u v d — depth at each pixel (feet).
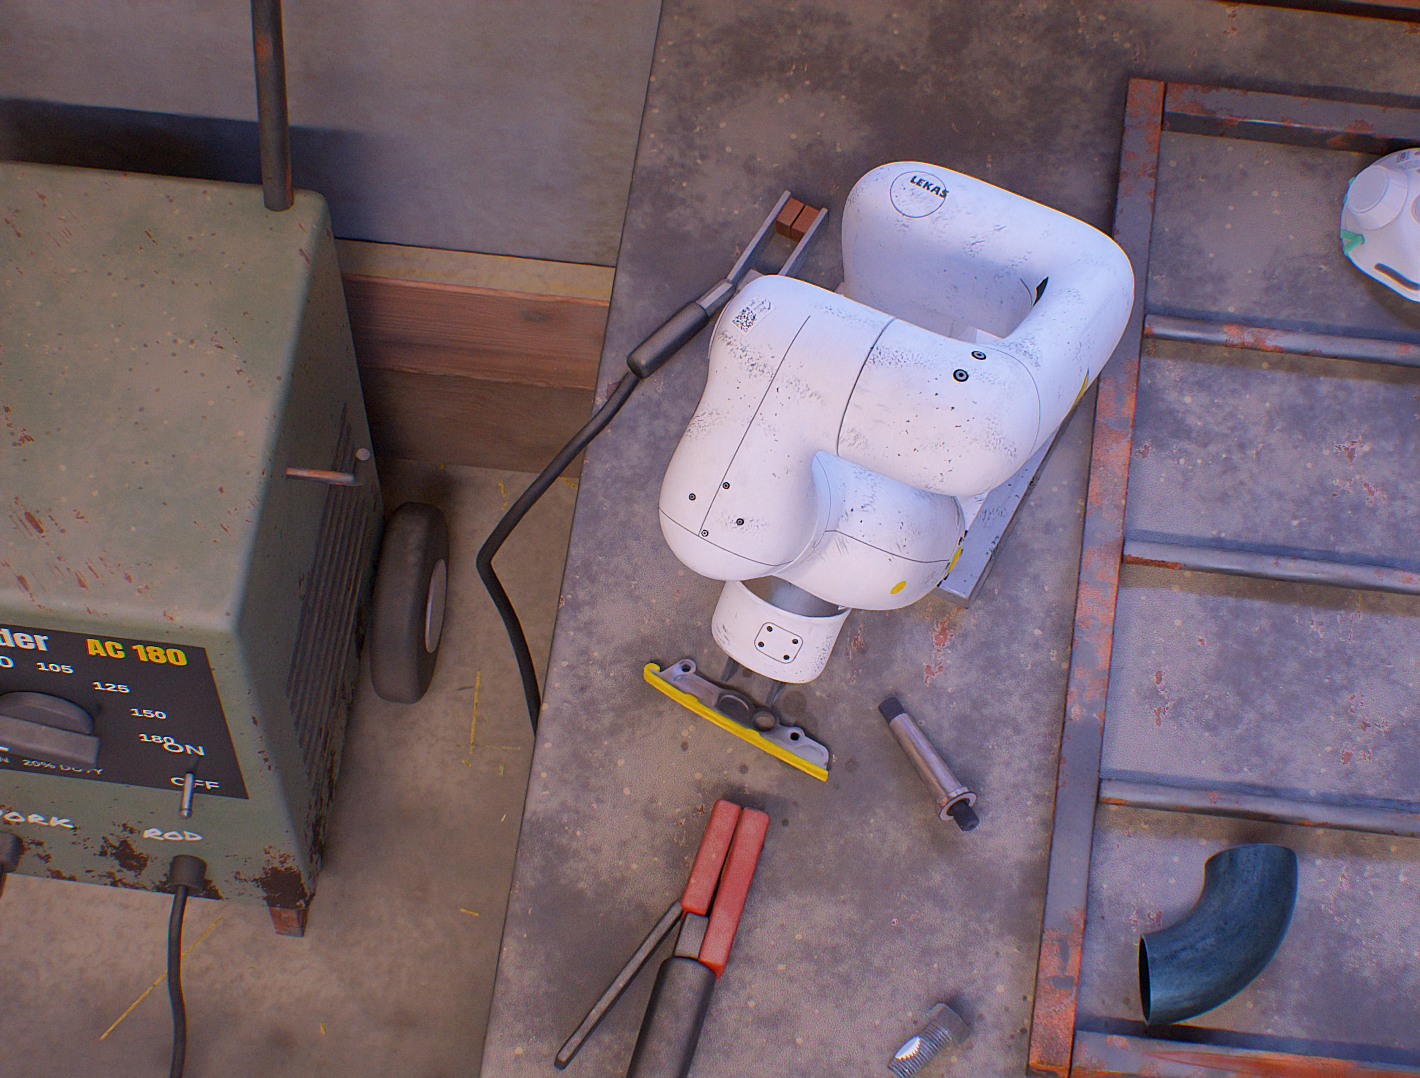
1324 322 8.298
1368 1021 7.553
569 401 10.907
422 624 10.641
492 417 11.045
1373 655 7.927
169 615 8.841
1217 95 8.475
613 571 8.028
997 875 7.706
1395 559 8.030
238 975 10.592
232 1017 10.534
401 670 10.602
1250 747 7.832
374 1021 10.528
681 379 8.241
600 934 7.652
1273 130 8.464
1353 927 7.646
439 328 10.641
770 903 7.681
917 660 7.929
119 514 8.955
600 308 10.437
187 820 9.835
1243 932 7.456
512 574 11.166
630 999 7.588
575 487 11.291
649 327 8.301
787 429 6.734
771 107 8.563
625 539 8.063
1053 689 7.896
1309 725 7.854
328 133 10.087
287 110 9.139
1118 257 7.222
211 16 9.676
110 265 9.272
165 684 9.112
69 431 9.059
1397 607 7.978
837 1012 7.572
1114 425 8.088
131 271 9.264
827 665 7.925
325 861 10.750
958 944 7.637
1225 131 8.493
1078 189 8.459
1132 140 8.420
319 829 10.254
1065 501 8.098
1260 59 8.618
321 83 9.884
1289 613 7.973
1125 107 8.465
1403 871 7.702
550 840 7.747
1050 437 8.092
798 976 7.608
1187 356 8.260
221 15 9.667
